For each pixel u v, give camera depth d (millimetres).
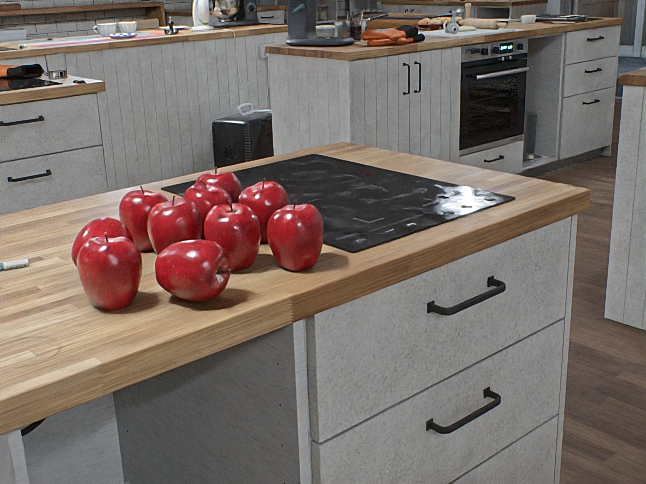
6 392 798
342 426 1149
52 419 1508
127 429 1570
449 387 1302
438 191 1431
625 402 2519
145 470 1551
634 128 2840
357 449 1182
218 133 5117
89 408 1555
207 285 963
